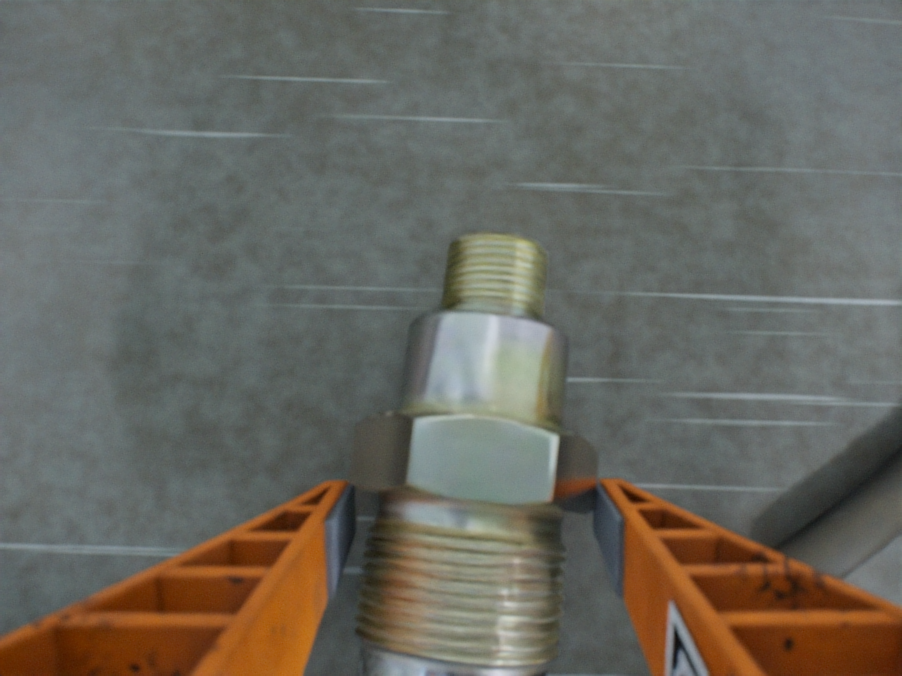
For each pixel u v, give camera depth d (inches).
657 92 6.40
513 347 4.59
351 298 5.91
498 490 4.24
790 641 2.87
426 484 4.23
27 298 5.81
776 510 5.69
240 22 6.39
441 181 6.15
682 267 6.07
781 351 5.96
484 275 4.89
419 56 6.38
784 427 5.83
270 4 6.43
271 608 3.20
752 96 6.43
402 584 4.33
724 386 5.88
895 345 6.01
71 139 6.10
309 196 6.08
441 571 4.22
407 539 4.36
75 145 6.09
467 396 4.52
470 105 6.30
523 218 6.11
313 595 4.04
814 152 6.34
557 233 6.09
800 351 5.97
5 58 6.23
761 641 2.88
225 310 5.85
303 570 3.81
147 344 5.77
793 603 3.41
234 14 6.40
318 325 5.86
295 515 4.53
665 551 3.69
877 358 5.98
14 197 5.98
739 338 5.97
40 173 6.03
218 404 5.70
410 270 5.98
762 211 6.21
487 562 4.24
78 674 2.97
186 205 6.02
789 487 5.73
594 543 5.59
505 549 4.27
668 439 5.78
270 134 6.18
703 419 5.82
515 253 4.93
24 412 5.63
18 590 5.36
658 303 6.00
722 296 6.04
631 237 6.11
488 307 4.88
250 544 4.00
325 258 5.97
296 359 5.79
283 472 5.61
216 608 3.49
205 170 6.09
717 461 5.75
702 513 5.67
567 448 4.46
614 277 6.03
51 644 2.92
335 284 5.93
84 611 3.08
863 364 5.96
